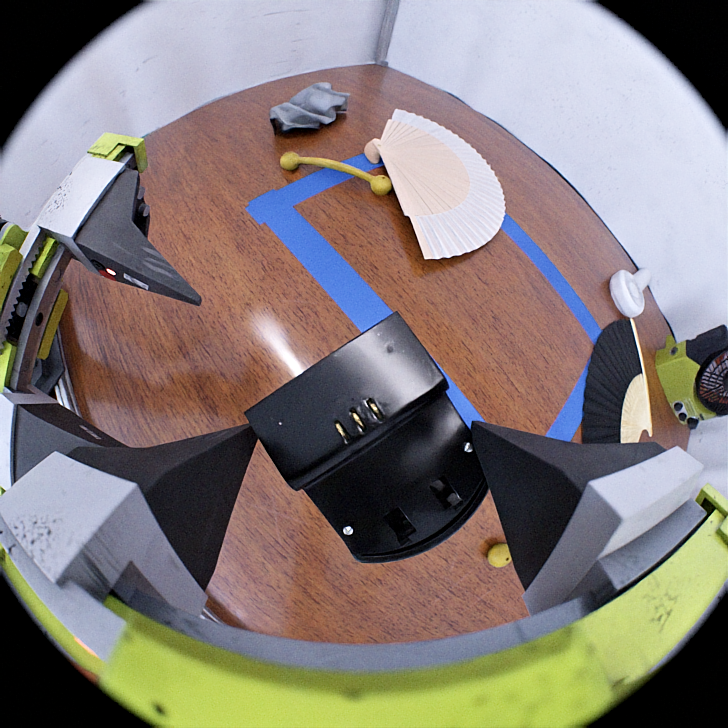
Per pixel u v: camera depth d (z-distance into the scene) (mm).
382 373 89
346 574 214
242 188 301
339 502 91
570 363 308
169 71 216
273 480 228
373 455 94
